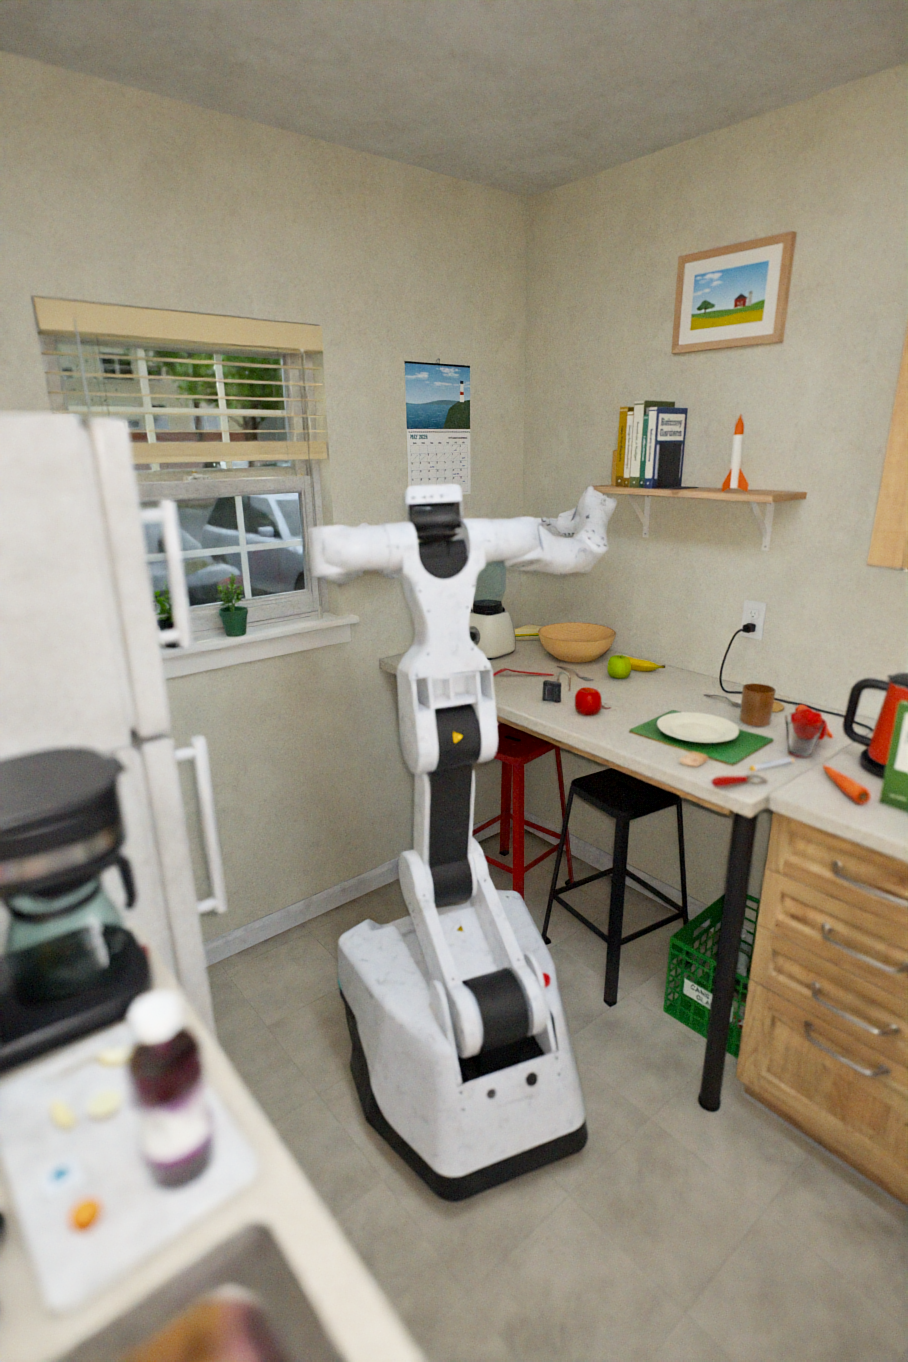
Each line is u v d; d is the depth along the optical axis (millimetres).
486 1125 1594
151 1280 659
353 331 2196
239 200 1904
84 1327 624
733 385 2073
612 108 1827
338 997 2237
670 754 1746
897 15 1435
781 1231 1566
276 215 1973
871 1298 1443
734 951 1695
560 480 2643
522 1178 1684
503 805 2905
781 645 2123
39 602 978
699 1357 1353
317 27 1458
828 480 1928
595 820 2867
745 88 1729
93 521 999
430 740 1621
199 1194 723
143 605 1067
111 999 935
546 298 2521
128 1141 778
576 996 2232
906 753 1444
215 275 1909
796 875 1572
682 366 2182
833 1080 1607
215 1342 656
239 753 2282
